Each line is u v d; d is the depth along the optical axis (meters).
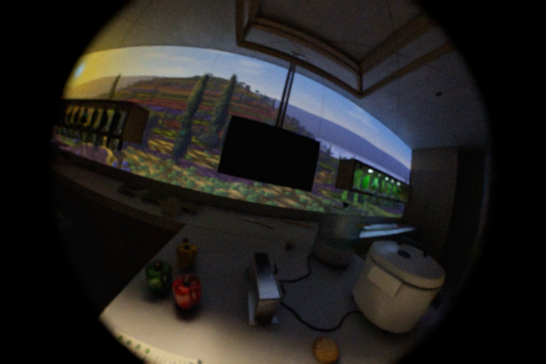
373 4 0.297
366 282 0.268
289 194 1.203
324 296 0.327
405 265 0.195
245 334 0.175
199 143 0.991
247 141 0.828
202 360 0.091
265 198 1.150
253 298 0.264
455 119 0.660
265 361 0.117
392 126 1.481
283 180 0.899
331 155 1.302
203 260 0.398
